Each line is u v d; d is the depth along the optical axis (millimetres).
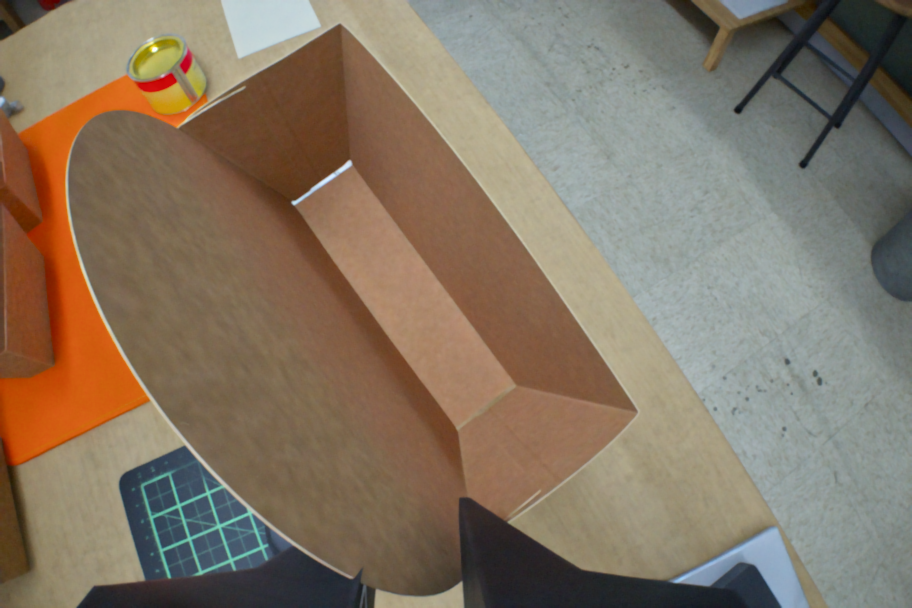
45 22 560
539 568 77
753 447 1191
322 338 133
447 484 143
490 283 167
